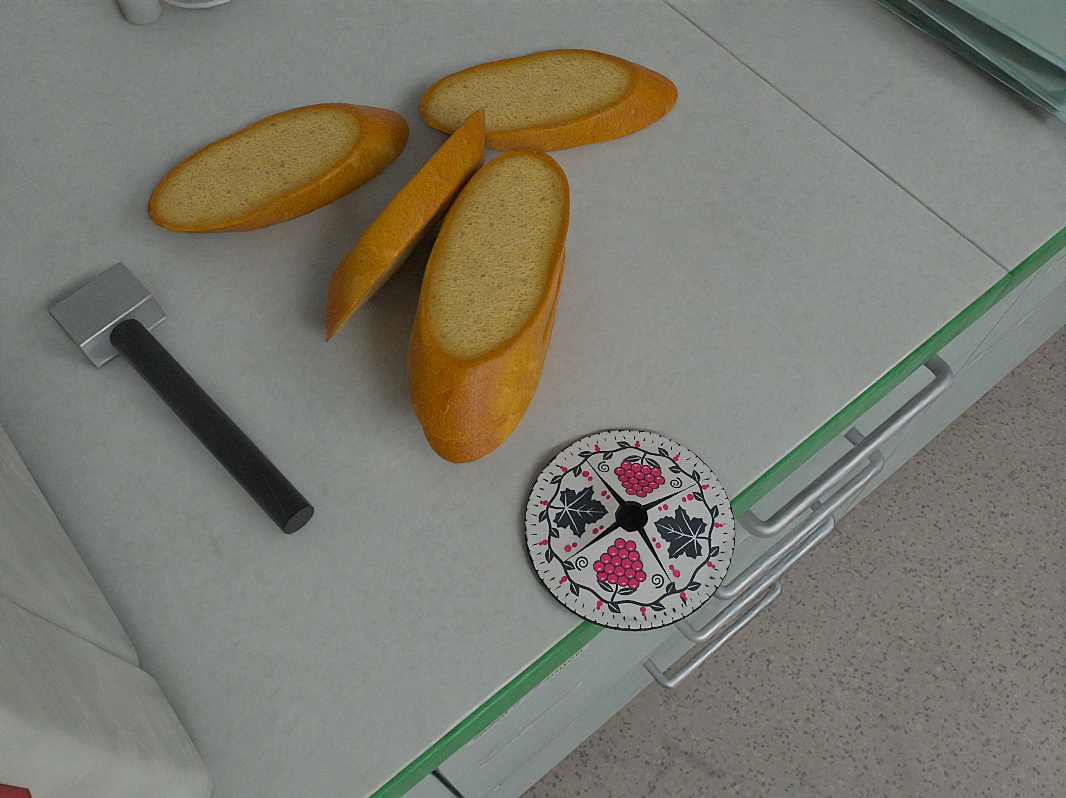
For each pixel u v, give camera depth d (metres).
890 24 0.598
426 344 0.426
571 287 0.511
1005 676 1.284
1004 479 1.416
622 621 0.421
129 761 0.299
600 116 0.542
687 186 0.541
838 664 1.295
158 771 0.322
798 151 0.552
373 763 0.401
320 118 0.542
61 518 0.455
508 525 0.449
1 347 0.500
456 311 0.434
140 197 0.545
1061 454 1.433
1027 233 0.522
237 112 0.574
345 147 0.533
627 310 0.503
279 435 0.473
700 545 0.434
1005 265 0.512
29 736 0.241
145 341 0.477
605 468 0.452
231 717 0.411
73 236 0.533
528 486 0.458
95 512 0.456
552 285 0.440
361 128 0.539
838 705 1.270
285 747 0.405
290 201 0.519
